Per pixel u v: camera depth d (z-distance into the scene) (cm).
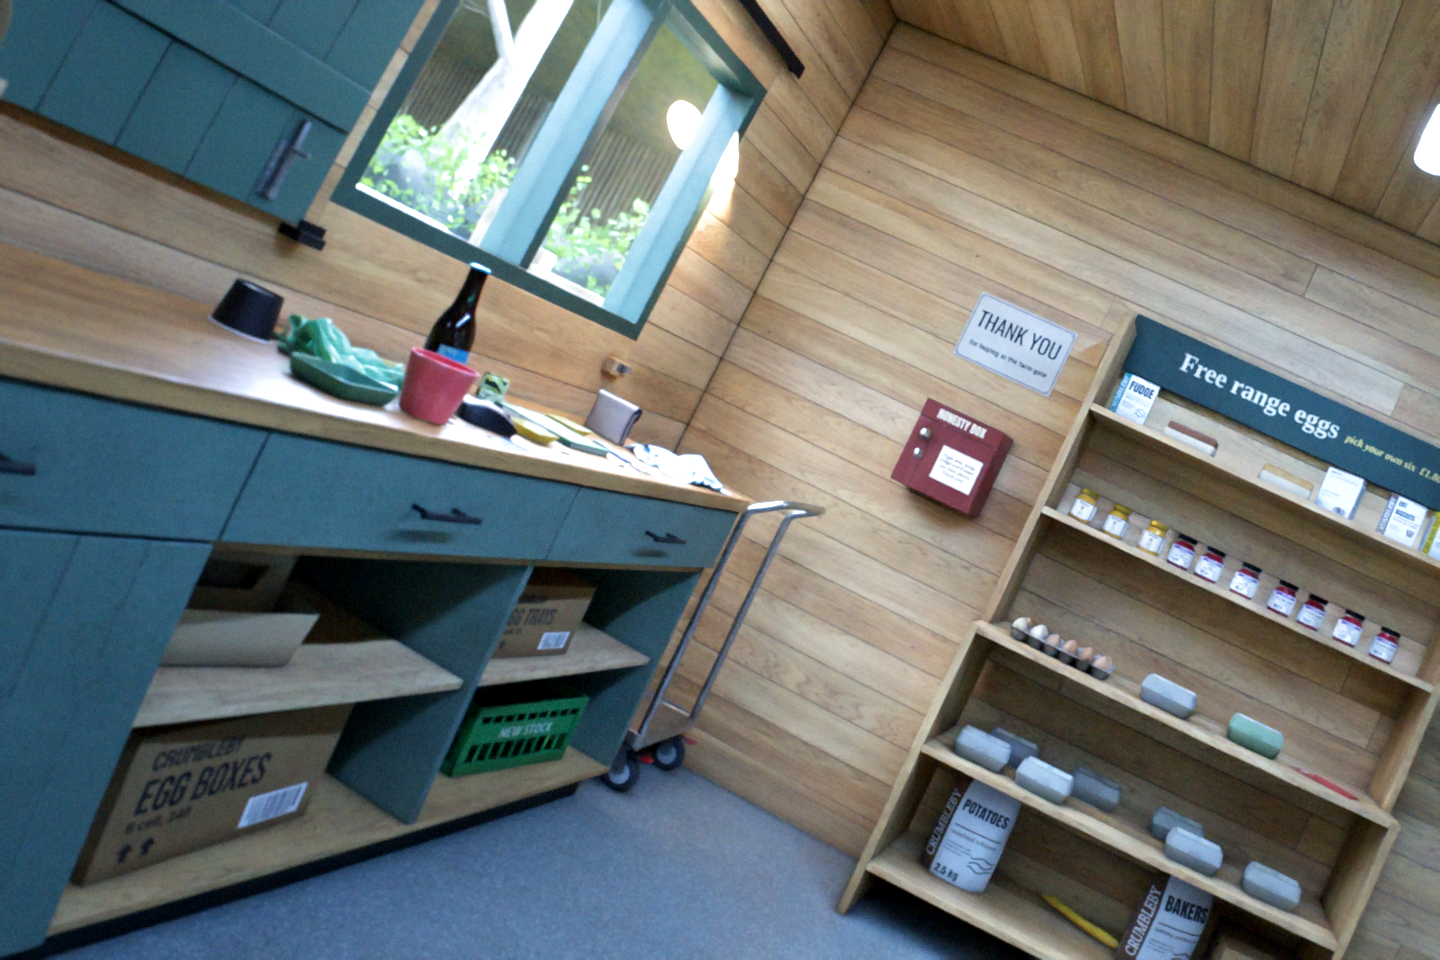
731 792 323.3
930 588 331.8
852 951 258.5
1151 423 336.7
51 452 101.9
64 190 136.9
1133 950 286.3
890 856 289.2
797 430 341.8
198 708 138.7
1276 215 345.6
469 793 219.6
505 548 188.8
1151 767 320.3
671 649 332.6
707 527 265.5
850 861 314.7
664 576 276.7
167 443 115.5
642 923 224.1
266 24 153.9
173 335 132.0
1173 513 332.0
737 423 343.1
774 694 328.9
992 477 330.6
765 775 325.0
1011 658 327.3
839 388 343.3
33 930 117.9
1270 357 338.3
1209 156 349.7
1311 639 324.0
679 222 296.9
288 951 158.2
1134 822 303.2
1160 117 344.3
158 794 140.8
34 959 126.6
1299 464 332.5
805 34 312.2
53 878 118.8
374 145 187.1
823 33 321.4
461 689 198.3
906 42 361.4
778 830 311.9
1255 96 300.2
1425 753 317.0
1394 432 328.5
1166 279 343.8
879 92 358.9
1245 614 326.1
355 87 173.3
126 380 106.7
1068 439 308.2
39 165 132.2
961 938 296.8
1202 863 279.0
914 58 360.4
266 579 165.0
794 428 342.0
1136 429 307.8
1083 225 348.0
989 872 293.5
